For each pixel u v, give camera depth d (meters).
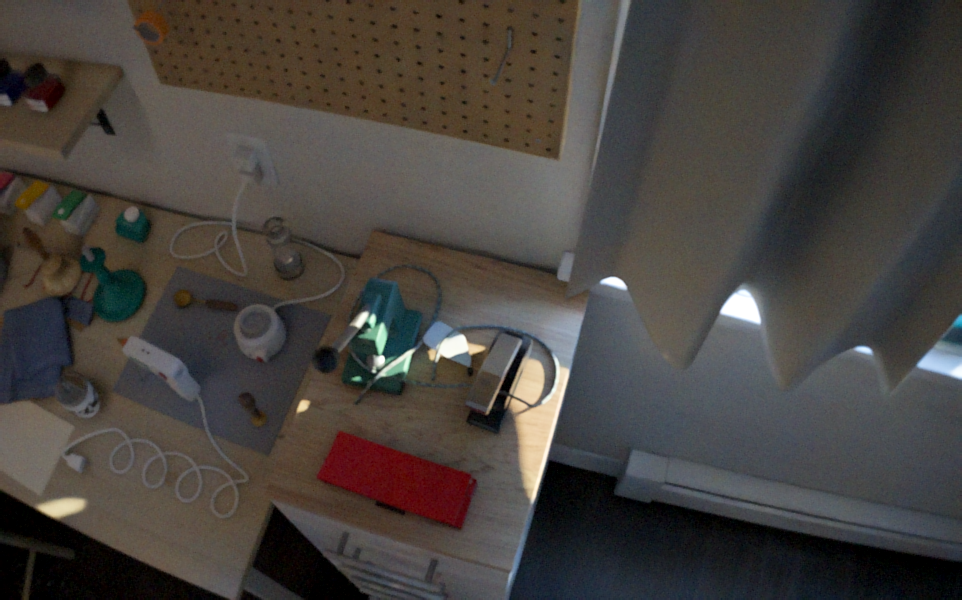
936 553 1.649
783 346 0.946
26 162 1.382
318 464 1.023
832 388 1.244
